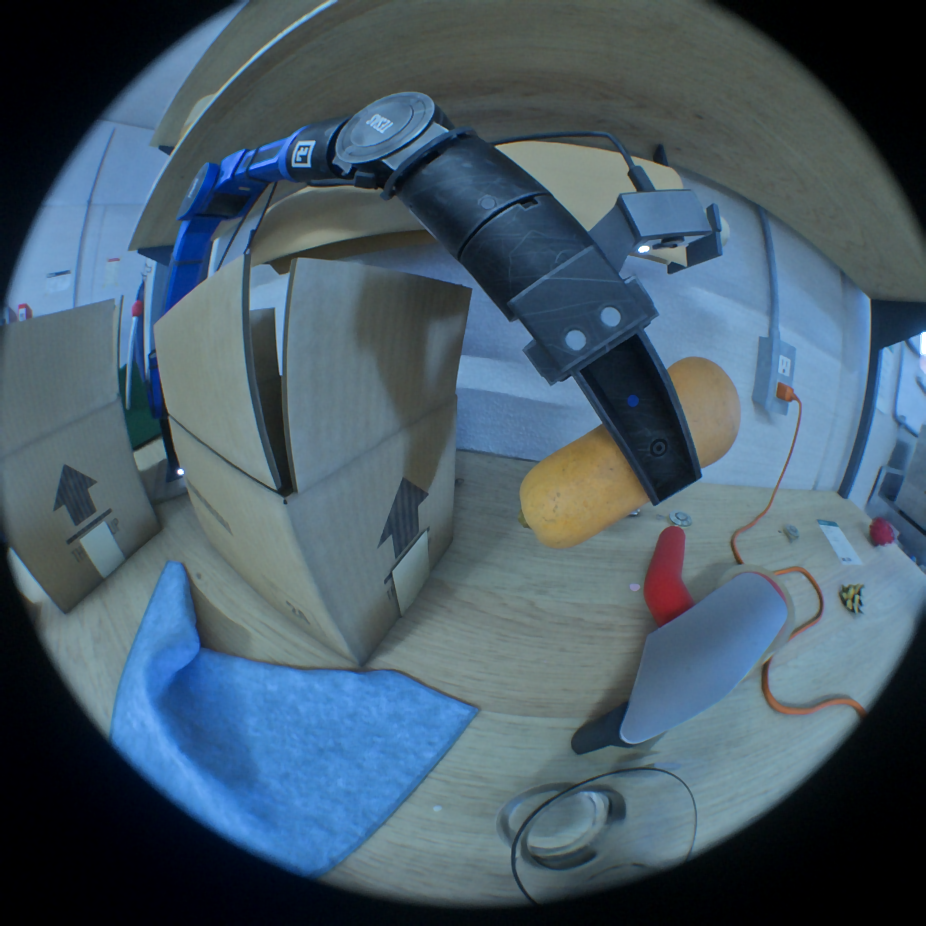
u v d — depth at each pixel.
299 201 0.216
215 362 0.075
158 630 0.062
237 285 0.058
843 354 0.193
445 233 0.112
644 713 0.062
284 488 0.306
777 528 0.228
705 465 0.117
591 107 0.160
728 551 0.222
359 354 0.109
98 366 0.071
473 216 0.099
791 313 0.250
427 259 0.409
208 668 0.067
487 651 0.159
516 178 0.092
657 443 0.107
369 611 0.142
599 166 0.151
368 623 0.141
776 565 0.168
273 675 0.091
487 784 0.053
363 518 0.134
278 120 0.130
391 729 0.088
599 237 0.102
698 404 0.108
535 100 0.171
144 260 0.725
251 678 0.081
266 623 0.140
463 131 0.084
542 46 0.065
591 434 0.136
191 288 0.201
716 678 0.062
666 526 0.287
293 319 0.073
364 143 0.086
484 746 0.083
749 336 0.305
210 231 0.175
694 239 0.090
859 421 0.179
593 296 0.060
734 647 0.076
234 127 0.094
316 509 0.102
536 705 0.113
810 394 0.271
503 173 0.091
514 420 0.454
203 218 0.144
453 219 0.104
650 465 0.112
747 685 0.061
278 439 0.292
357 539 0.130
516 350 0.422
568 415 0.431
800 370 0.272
